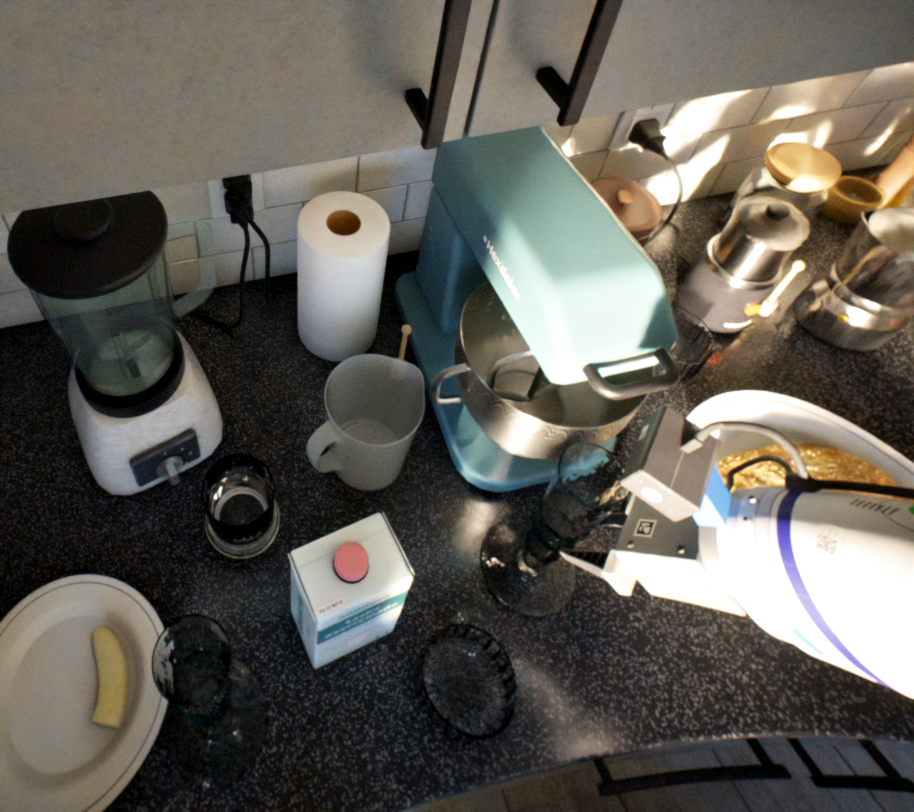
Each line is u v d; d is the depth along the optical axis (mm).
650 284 656
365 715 693
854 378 937
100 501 845
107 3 339
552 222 708
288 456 878
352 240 827
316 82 399
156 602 767
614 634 737
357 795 654
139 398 767
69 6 336
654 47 437
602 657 723
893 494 487
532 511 826
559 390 876
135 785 663
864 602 459
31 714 694
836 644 479
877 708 718
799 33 455
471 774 664
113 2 339
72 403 835
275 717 693
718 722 696
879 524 466
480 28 397
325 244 823
